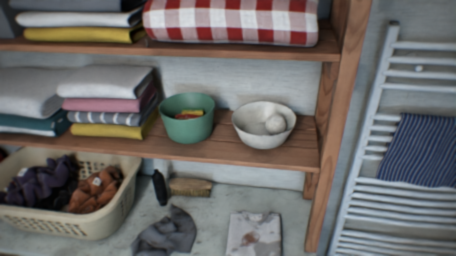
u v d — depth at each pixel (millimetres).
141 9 797
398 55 868
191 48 722
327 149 803
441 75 862
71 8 724
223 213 1221
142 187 1356
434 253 1304
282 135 880
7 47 798
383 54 867
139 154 937
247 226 1141
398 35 899
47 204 1194
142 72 971
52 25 767
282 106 1001
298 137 970
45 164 1352
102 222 1054
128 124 945
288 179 1294
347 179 1173
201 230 1157
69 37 778
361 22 613
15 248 1118
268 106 1025
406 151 1011
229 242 1067
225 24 673
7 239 1151
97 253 1089
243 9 651
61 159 1223
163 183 1200
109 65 1018
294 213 1208
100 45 764
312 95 1056
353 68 669
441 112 1011
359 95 1026
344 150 1162
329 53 668
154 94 1052
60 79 1053
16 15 835
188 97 1040
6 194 1167
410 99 1003
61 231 1168
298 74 1022
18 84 1015
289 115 977
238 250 1042
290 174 1277
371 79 988
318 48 696
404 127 962
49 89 998
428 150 987
